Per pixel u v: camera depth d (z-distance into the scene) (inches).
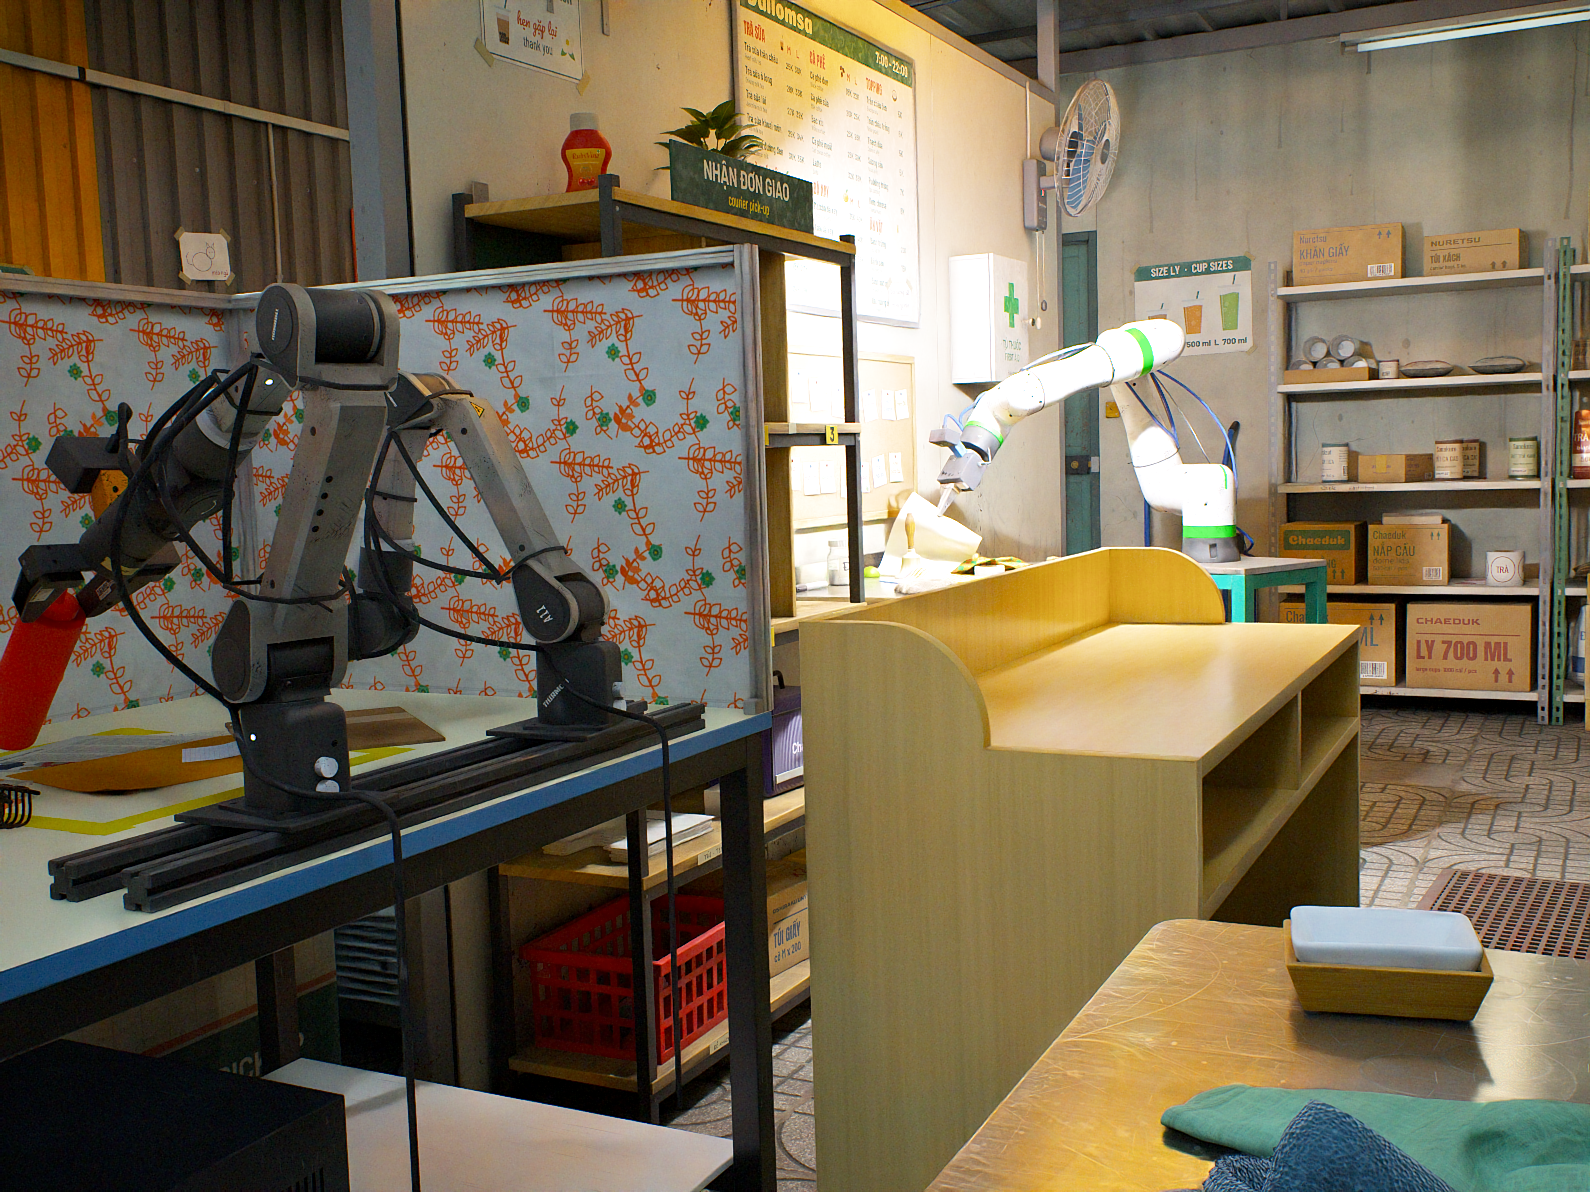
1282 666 99.51
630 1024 105.48
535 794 60.72
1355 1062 37.39
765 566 77.03
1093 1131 34.08
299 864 50.53
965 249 184.61
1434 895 150.32
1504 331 249.38
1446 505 255.73
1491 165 247.88
